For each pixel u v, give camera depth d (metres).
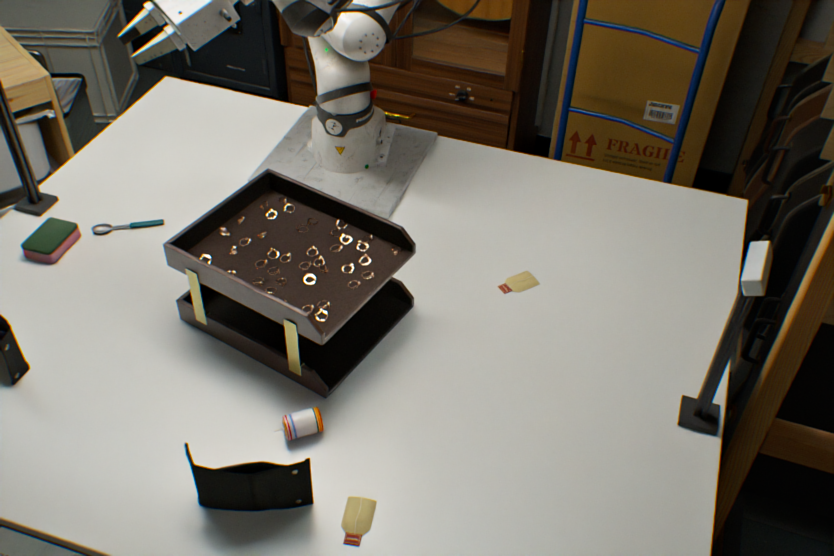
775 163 2.751
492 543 1.238
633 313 1.592
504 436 1.377
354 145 1.837
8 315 1.548
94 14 3.436
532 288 1.635
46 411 1.393
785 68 2.910
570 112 2.902
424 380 1.459
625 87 2.783
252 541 1.231
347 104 1.769
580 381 1.467
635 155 2.934
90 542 1.226
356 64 1.748
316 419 1.347
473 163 1.935
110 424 1.376
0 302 1.572
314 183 1.837
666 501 1.299
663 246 1.736
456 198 1.837
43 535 1.242
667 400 1.442
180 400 1.415
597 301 1.613
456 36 3.105
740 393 2.206
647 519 1.275
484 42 3.076
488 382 1.459
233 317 1.546
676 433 1.392
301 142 1.950
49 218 1.701
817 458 1.670
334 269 1.454
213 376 1.454
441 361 1.491
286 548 1.225
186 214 1.773
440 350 1.510
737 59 3.028
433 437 1.372
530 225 1.776
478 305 1.597
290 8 1.414
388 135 1.965
